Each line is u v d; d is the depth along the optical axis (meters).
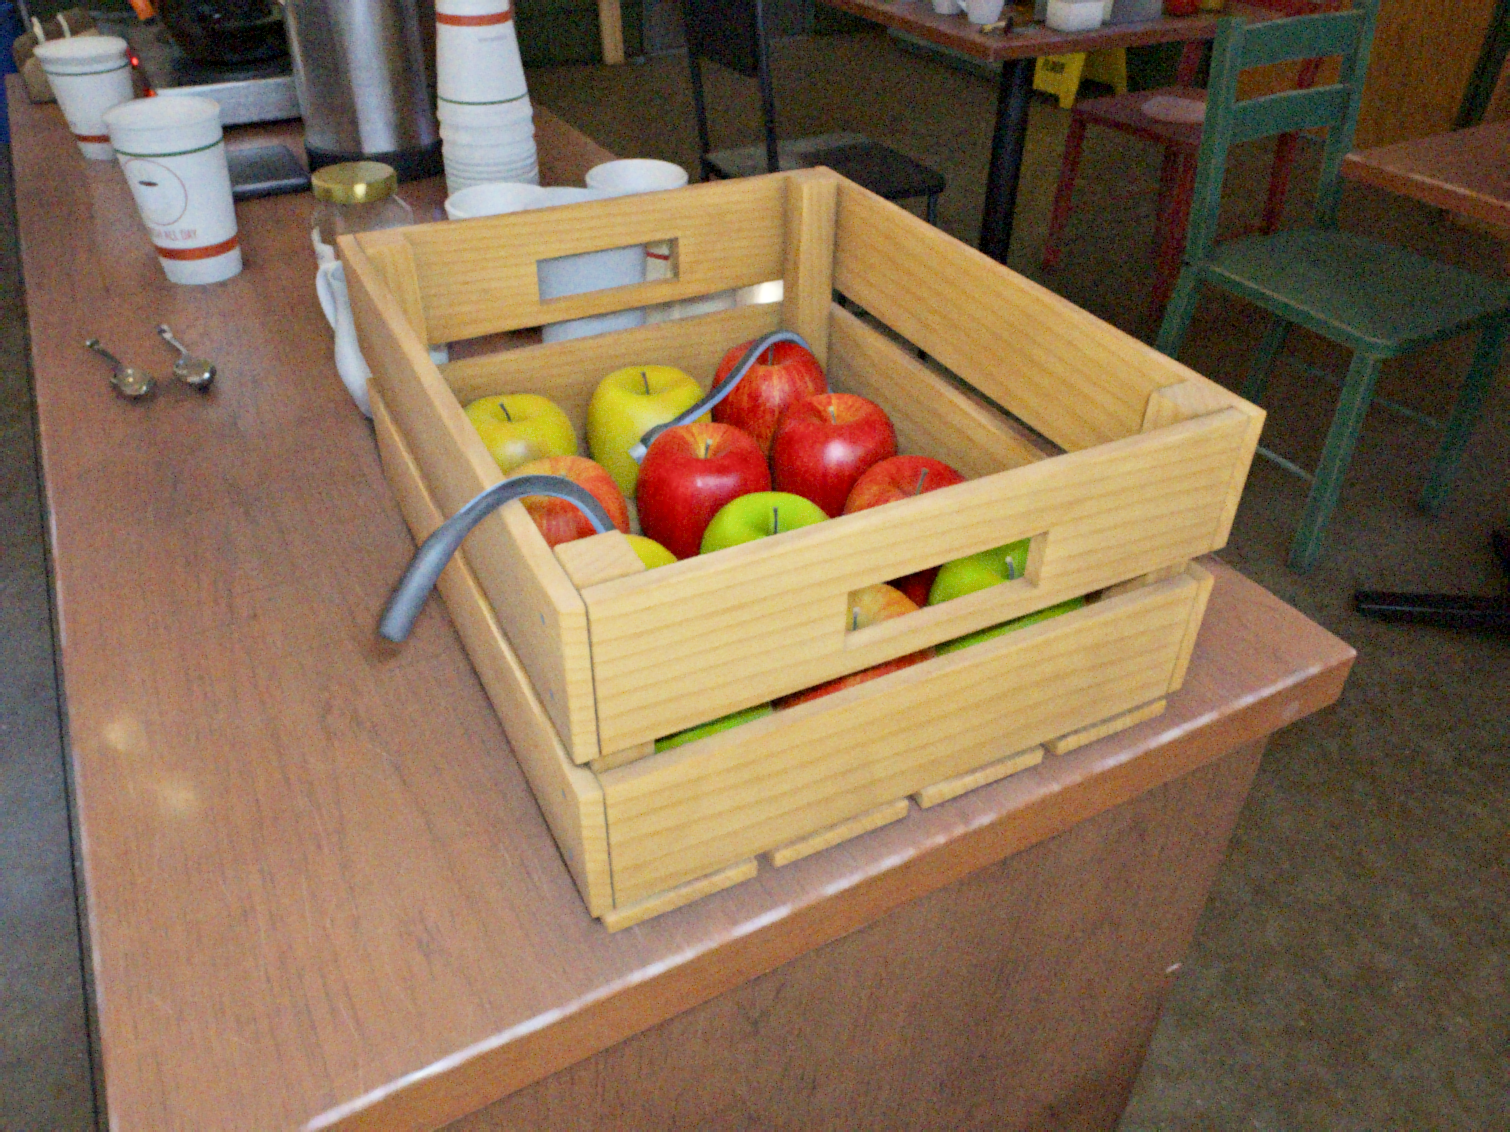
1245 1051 1.305
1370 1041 1.317
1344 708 1.773
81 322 0.917
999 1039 0.669
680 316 0.867
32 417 2.468
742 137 4.258
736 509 0.563
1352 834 1.568
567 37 5.128
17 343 2.764
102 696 0.564
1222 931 1.437
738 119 4.457
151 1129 0.390
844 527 0.391
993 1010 0.643
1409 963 1.403
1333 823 1.583
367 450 0.759
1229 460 0.469
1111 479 0.440
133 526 0.684
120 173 1.225
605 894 0.435
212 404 0.809
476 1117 0.453
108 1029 0.420
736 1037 0.519
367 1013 0.426
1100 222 3.552
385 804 0.509
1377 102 4.039
